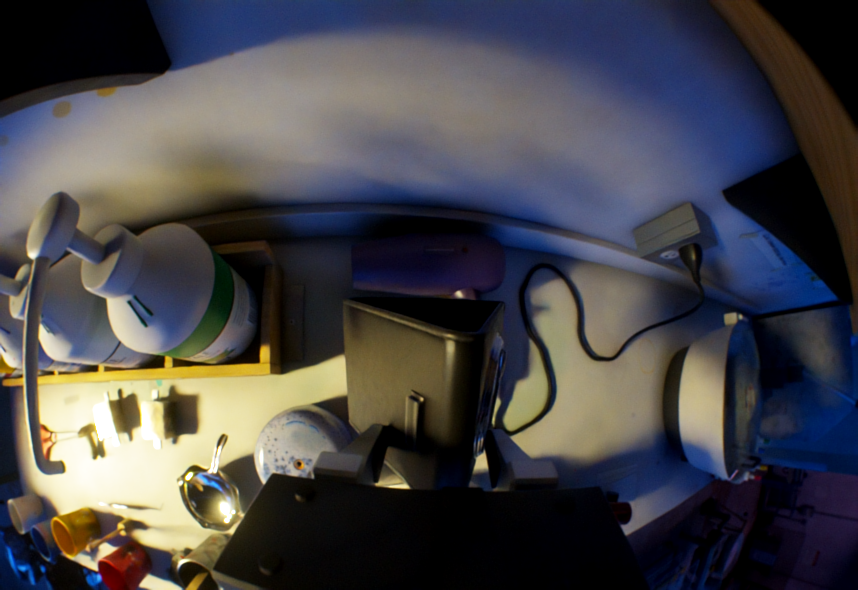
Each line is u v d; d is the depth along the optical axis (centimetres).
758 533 220.5
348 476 9.3
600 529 6.5
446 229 37.2
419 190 30.2
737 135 10.0
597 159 21.8
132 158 14.1
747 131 8.7
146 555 28.0
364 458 10.1
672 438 46.4
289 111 16.3
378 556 6.2
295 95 14.8
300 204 30.5
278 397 34.9
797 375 38.1
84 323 14.6
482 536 5.9
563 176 25.8
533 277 43.0
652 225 31.0
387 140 21.7
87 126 7.3
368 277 31.7
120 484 28.4
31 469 21.5
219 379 33.3
